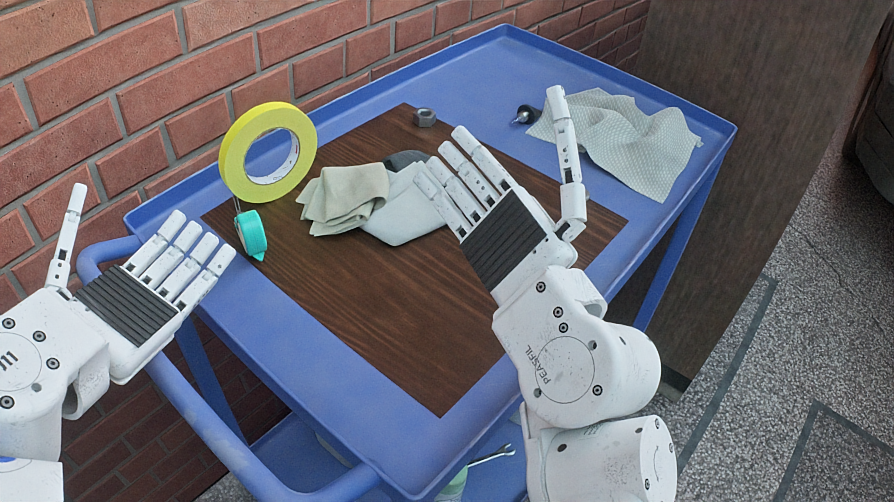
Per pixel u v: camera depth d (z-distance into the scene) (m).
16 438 0.273
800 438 1.406
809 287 1.842
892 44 1.903
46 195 0.614
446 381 0.562
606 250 0.711
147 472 1.025
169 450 1.052
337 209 0.691
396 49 1.022
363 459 0.467
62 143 0.601
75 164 0.632
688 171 0.848
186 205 0.718
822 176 2.368
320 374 0.558
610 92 1.003
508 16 1.247
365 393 0.547
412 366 0.572
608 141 0.874
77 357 0.315
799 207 2.175
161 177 0.759
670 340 1.385
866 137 1.883
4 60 0.489
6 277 0.608
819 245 2.011
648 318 1.232
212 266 0.498
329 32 0.874
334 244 0.685
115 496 0.972
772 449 1.384
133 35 0.611
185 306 0.477
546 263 0.474
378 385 0.554
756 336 1.673
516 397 0.521
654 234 0.693
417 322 0.612
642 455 0.370
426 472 0.493
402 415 0.533
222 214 0.709
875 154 1.824
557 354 0.403
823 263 1.938
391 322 0.610
